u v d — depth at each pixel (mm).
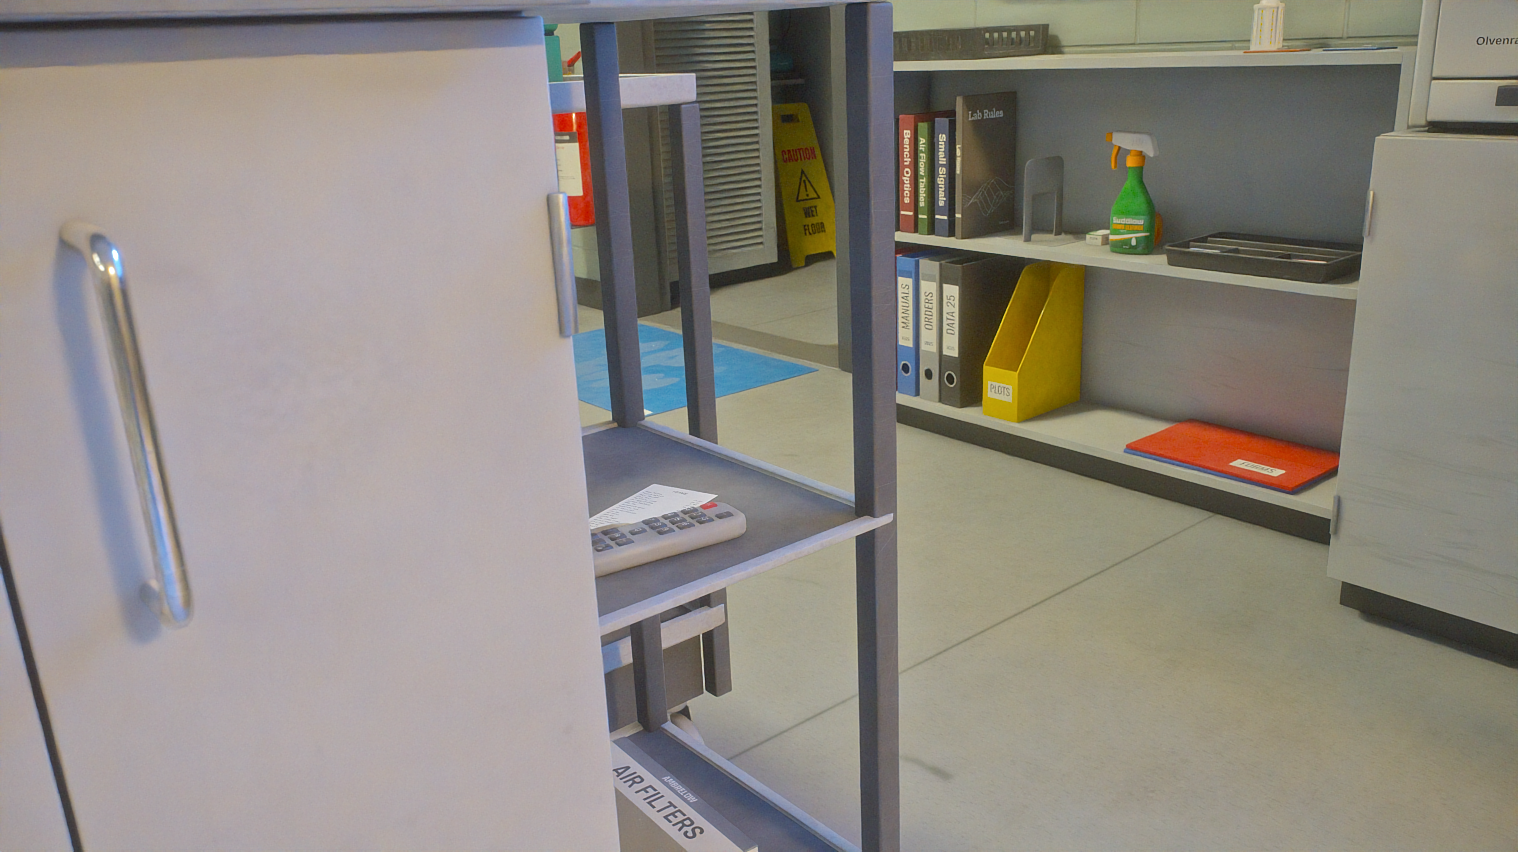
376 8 407
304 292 442
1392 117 1999
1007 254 2417
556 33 3932
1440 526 1637
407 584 494
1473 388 1564
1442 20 1534
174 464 426
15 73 371
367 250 454
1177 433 2332
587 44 1068
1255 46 2070
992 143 2508
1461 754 1446
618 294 1132
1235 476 2118
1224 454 2209
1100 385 2573
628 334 1149
